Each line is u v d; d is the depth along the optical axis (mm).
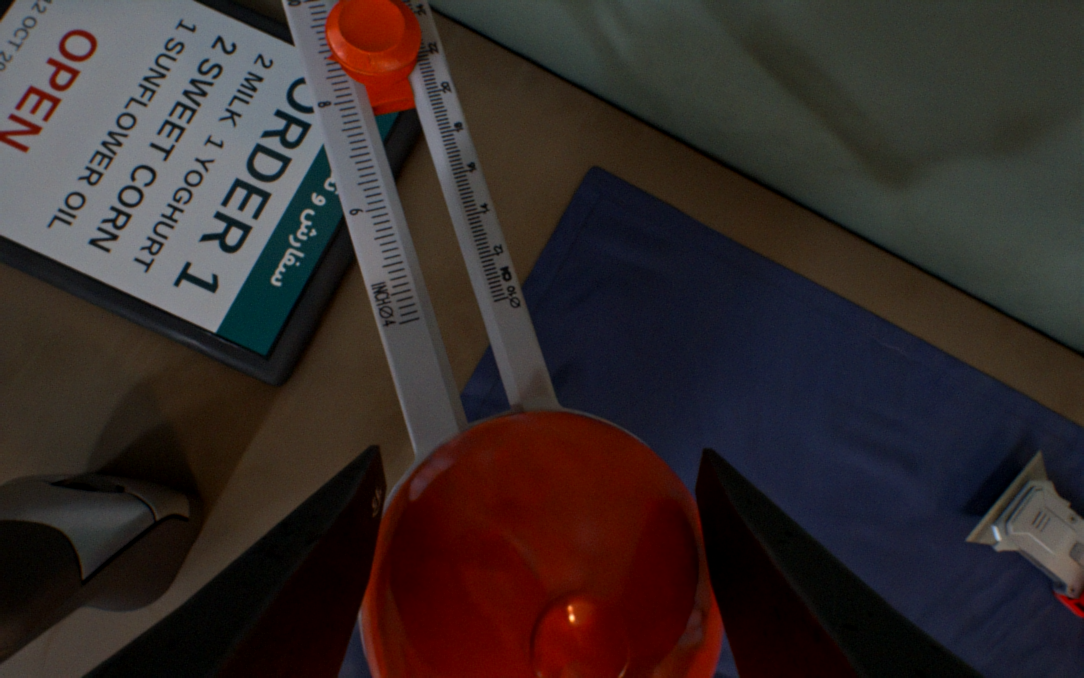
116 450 270
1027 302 299
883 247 317
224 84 288
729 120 286
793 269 306
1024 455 297
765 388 294
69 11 289
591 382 289
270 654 66
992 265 287
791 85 247
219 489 270
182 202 277
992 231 266
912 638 62
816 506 286
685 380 292
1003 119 213
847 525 285
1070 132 205
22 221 271
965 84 208
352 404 280
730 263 303
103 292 269
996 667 279
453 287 293
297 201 281
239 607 65
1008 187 239
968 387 301
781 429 291
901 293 307
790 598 70
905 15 196
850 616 65
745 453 288
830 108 248
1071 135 206
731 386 293
